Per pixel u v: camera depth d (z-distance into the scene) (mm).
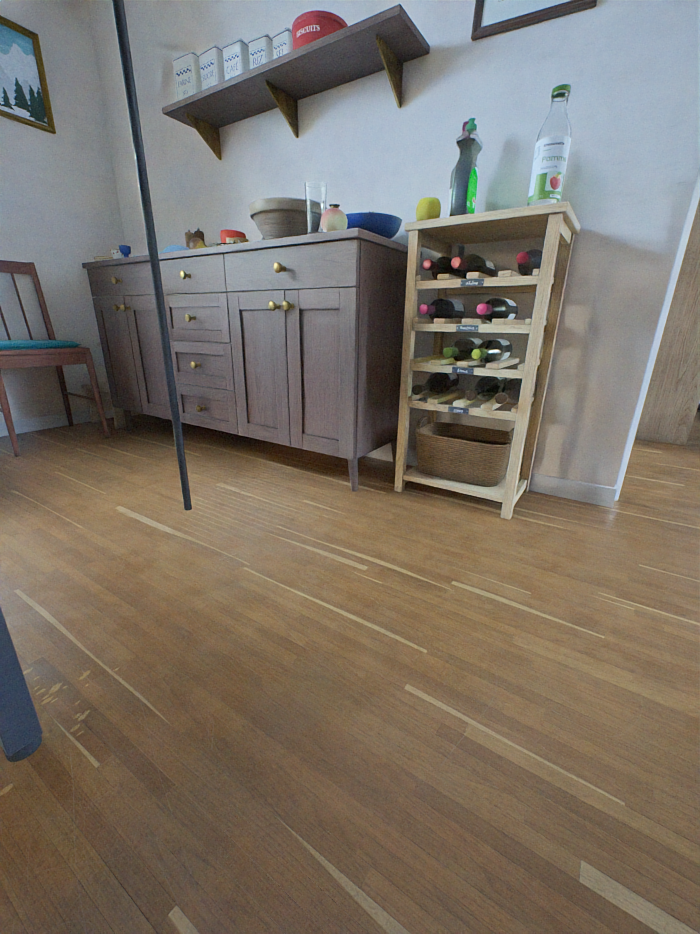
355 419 1374
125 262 1785
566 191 1241
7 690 541
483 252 1412
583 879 461
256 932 417
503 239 1330
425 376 1654
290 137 1689
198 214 2085
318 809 522
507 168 1307
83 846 483
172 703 663
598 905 441
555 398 1415
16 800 528
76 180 2208
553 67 1180
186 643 786
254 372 1567
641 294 1211
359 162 1561
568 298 1313
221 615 862
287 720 637
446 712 654
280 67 1418
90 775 558
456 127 1353
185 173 2056
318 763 576
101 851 479
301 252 1294
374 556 1089
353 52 1334
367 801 531
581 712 658
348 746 600
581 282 1283
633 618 872
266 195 1830
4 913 429
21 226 2054
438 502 1426
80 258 2293
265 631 819
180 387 1838
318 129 1614
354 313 1251
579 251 1264
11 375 2138
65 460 1796
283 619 853
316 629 827
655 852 486
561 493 1483
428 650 778
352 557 1083
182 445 278
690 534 1231
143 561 1052
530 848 487
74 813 515
